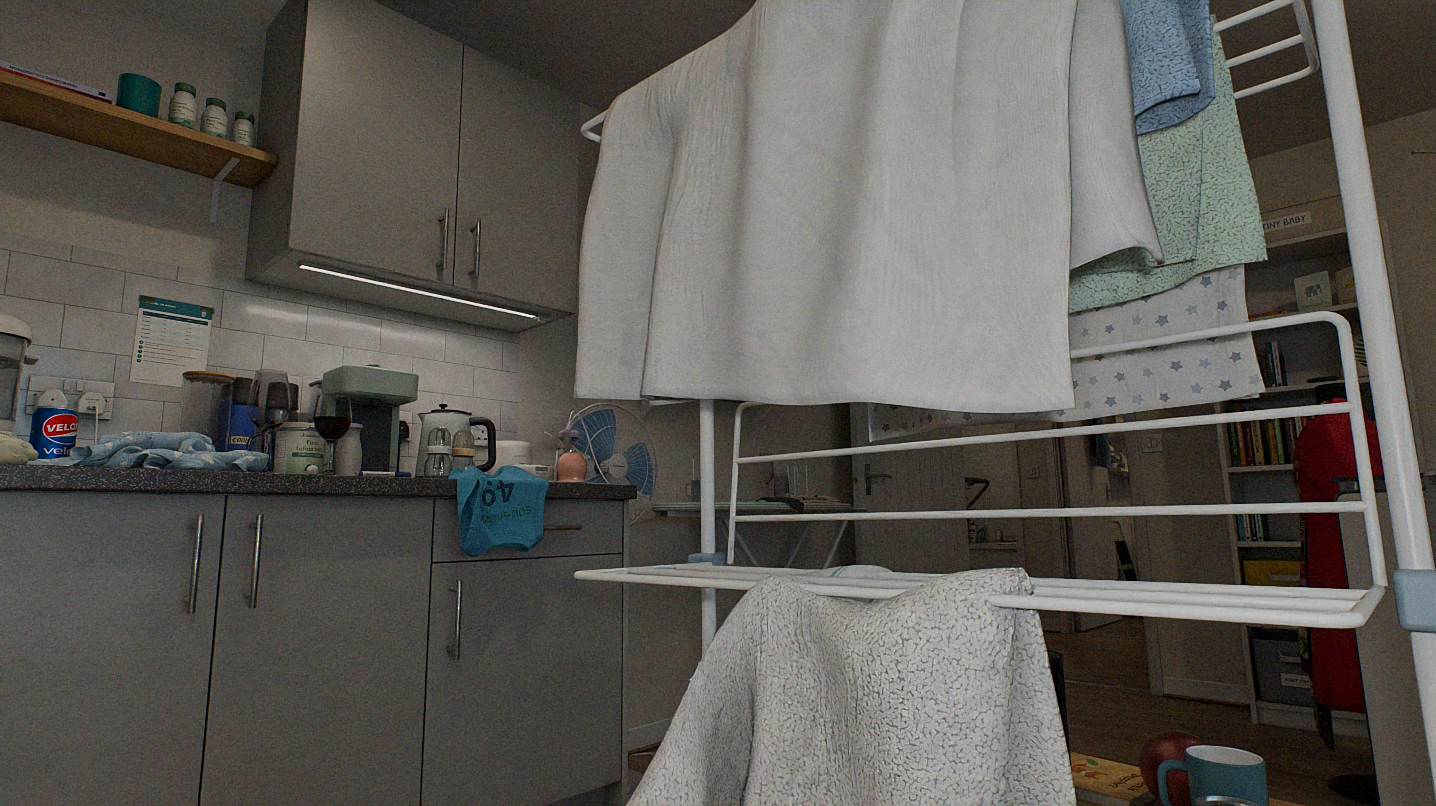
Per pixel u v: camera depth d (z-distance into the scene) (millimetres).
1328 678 2183
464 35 2489
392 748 1551
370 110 1939
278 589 1435
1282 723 2910
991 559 7598
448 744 1637
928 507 3970
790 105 517
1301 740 2730
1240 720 3008
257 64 2066
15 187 1670
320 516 1504
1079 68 434
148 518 1303
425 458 2076
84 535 1239
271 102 1980
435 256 2022
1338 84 489
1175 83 483
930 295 441
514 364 2531
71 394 1683
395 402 1961
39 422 1350
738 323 547
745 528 3290
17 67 1571
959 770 399
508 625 1774
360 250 1877
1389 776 1306
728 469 3256
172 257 1868
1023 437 637
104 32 1822
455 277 2057
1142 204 418
